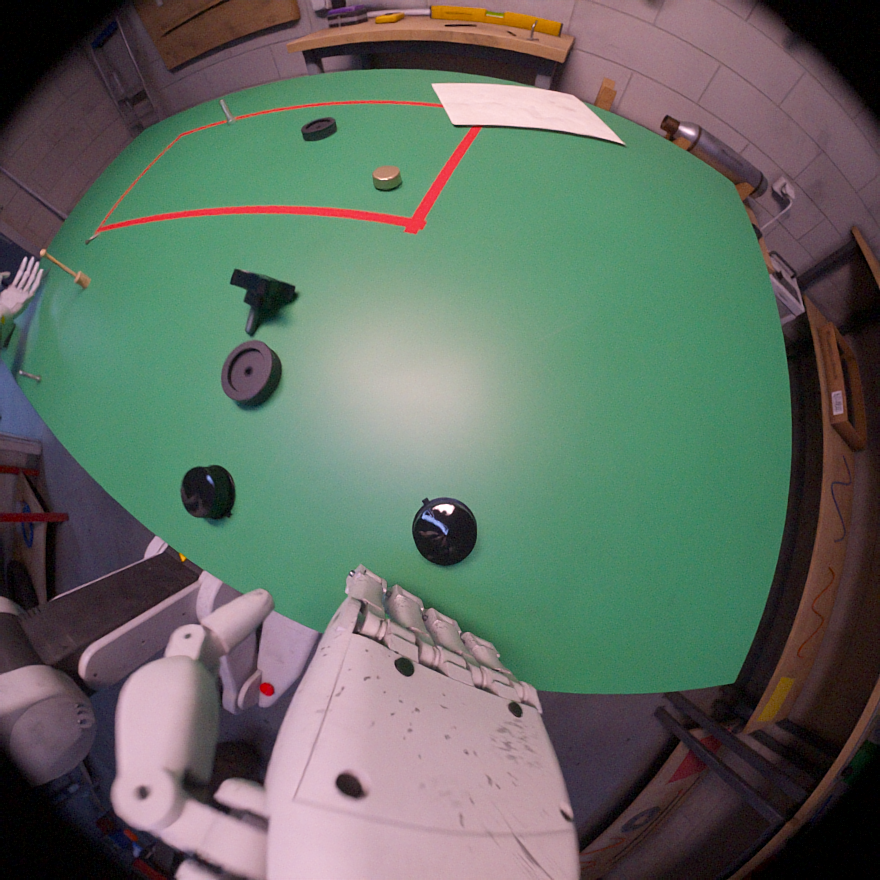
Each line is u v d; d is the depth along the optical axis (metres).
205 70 0.489
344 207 0.242
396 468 0.204
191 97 0.628
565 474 0.205
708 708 0.804
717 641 0.180
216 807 0.331
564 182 0.255
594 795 0.733
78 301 0.234
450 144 0.263
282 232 0.238
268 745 0.782
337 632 0.067
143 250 0.242
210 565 0.189
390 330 0.220
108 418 0.206
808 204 0.390
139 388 0.211
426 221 0.238
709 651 0.178
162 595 0.308
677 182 0.273
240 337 0.219
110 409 0.207
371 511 0.199
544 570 0.194
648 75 0.388
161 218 0.252
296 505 0.199
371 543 0.196
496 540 0.197
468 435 0.208
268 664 0.537
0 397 1.012
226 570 0.189
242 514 0.197
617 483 0.204
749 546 0.195
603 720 0.831
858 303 0.478
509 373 0.216
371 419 0.209
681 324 0.228
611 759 0.782
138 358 0.216
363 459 0.205
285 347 0.217
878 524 0.366
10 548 0.626
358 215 0.240
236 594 0.457
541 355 0.218
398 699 0.051
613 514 0.201
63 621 0.144
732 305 0.237
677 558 0.195
